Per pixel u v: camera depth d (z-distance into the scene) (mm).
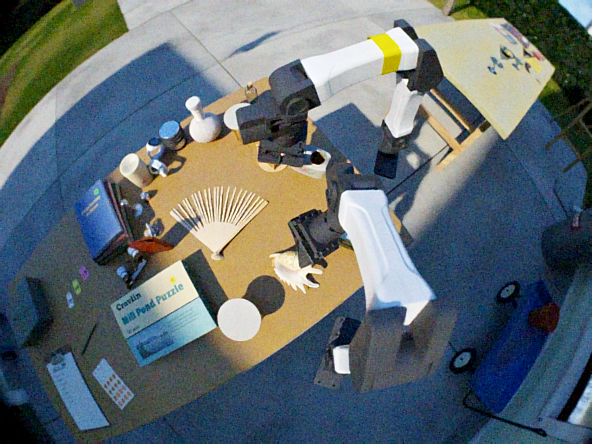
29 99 1552
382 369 202
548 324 994
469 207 1569
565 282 1345
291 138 468
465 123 1495
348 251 652
